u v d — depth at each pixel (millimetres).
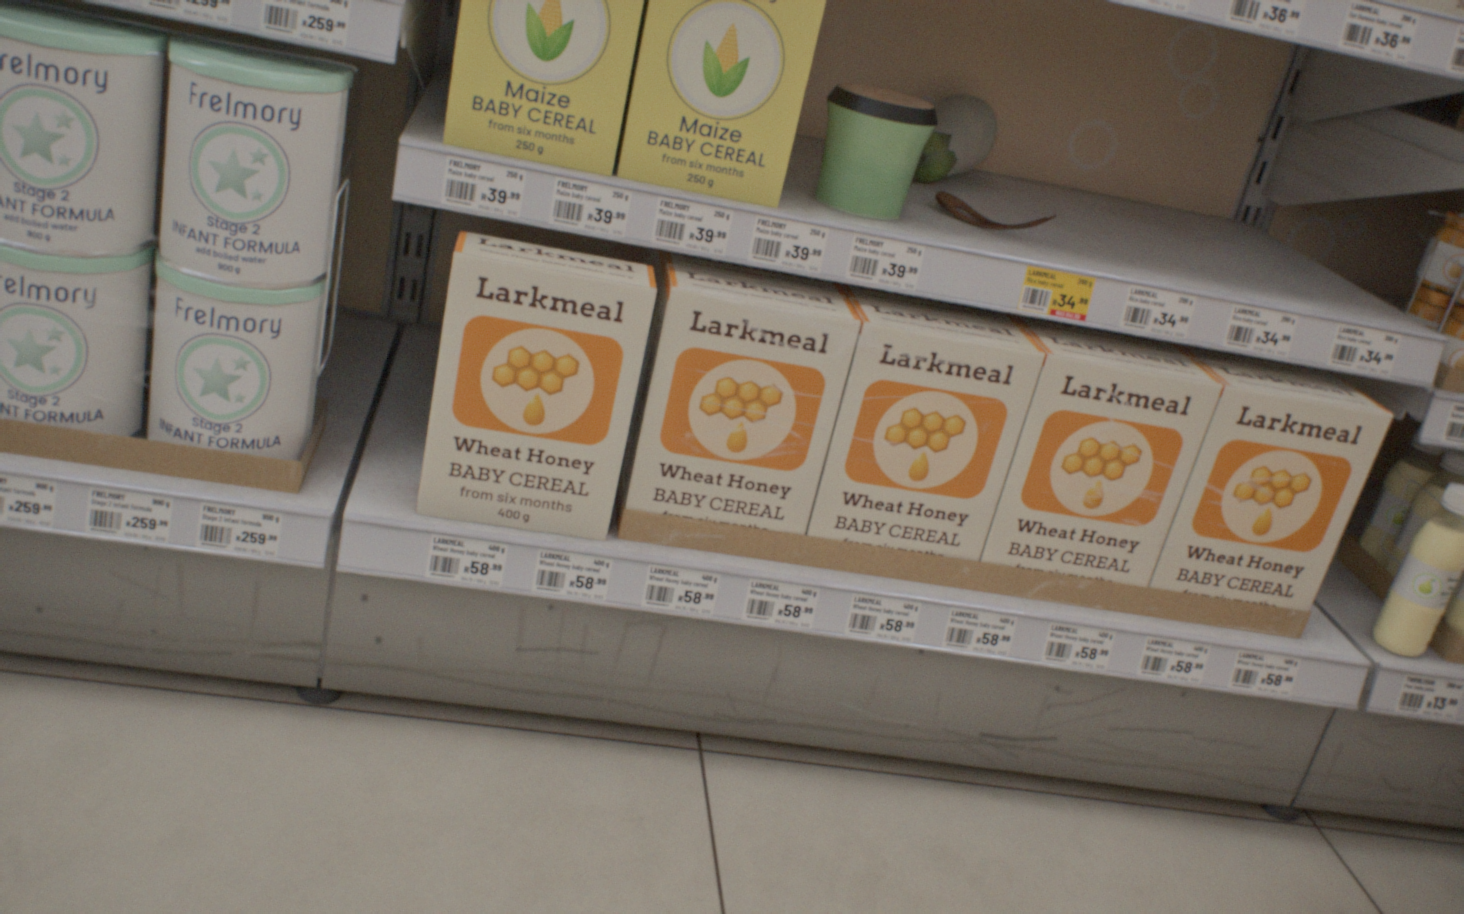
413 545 1102
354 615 1152
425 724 1185
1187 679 1226
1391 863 1312
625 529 1150
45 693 1118
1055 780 1315
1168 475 1183
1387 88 1354
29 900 924
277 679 1169
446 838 1062
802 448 1138
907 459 1151
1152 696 1268
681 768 1205
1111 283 1161
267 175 1013
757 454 1136
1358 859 1306
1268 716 1290
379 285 1501
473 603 1159
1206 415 1163
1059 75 1484
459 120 1072
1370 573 1410
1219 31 1483
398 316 1518
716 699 1222
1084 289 1159
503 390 1080
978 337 1127
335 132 1046
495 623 1169
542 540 1118
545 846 1077
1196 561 1221
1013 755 1279
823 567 1183
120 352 1079
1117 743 1285
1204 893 1206
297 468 1097
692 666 1206
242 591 1133
